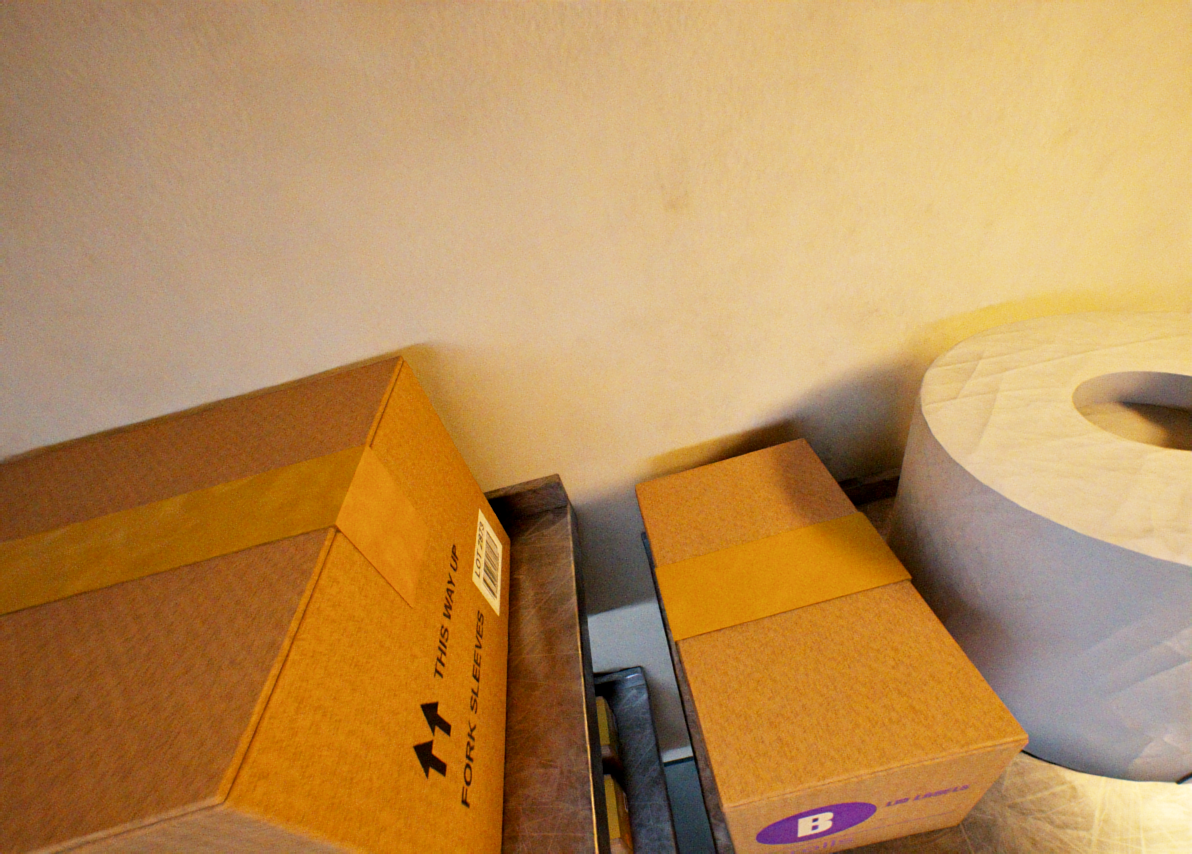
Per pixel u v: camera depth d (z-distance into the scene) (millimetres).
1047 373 265
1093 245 337
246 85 231
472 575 300
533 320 321
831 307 342
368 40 226
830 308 342
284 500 202
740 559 291
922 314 354
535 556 382
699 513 324
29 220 256
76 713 146
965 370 281
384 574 206
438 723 215
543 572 368
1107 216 326
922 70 261
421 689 211
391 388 262
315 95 236
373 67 232
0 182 245
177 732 133
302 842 140
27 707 153
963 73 264
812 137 273
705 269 313
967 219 314
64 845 119
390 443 242
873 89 263
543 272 302
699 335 343
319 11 219
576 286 310
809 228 305
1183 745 248
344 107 240
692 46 242
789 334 351
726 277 319
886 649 236
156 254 270
